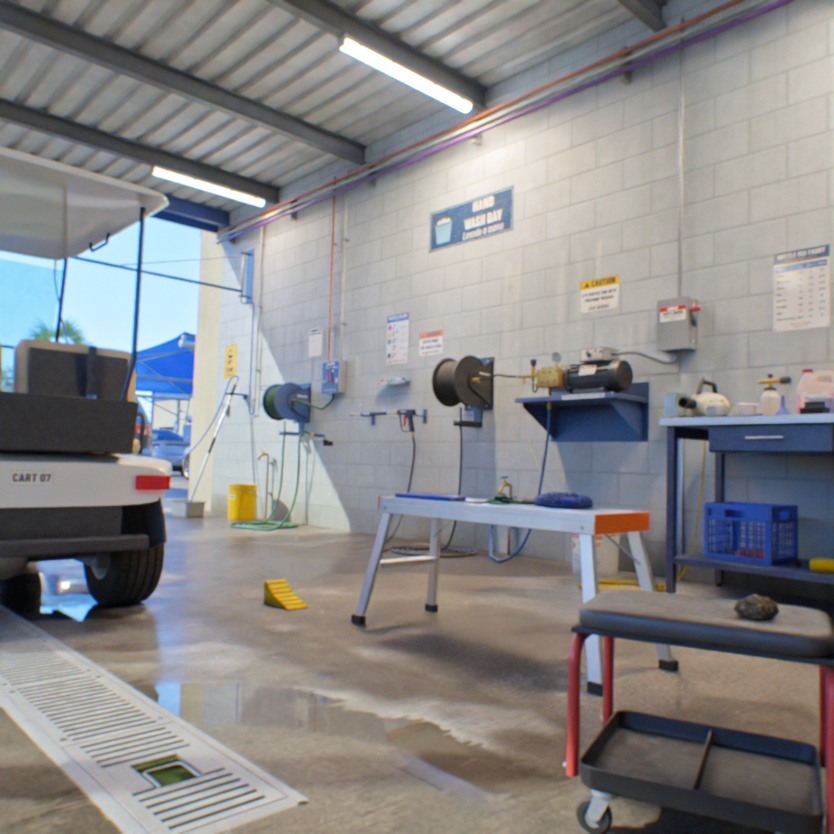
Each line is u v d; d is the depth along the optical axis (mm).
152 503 2958
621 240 4675
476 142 5608
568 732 1284
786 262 3912
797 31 3942
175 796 1345
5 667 2114
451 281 5803
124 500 2826
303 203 7470
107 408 2747
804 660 1145
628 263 4627
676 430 3697
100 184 2973
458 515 2554
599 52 4885
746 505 3507
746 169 4103
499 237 5452
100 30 5005
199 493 8800
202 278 9078
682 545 4228
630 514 2274
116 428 2772
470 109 5488
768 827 1117
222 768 1476
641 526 2317
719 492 4039
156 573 3010
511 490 5161
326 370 6851
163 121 6406
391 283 6353
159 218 8339
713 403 3586
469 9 4656
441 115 6004
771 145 4009
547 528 2269
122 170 7553
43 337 47512
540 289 5137
